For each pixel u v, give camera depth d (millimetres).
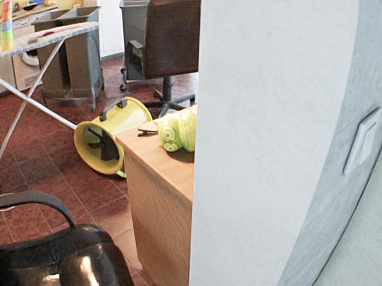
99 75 2991
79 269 872
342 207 514
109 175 2083
